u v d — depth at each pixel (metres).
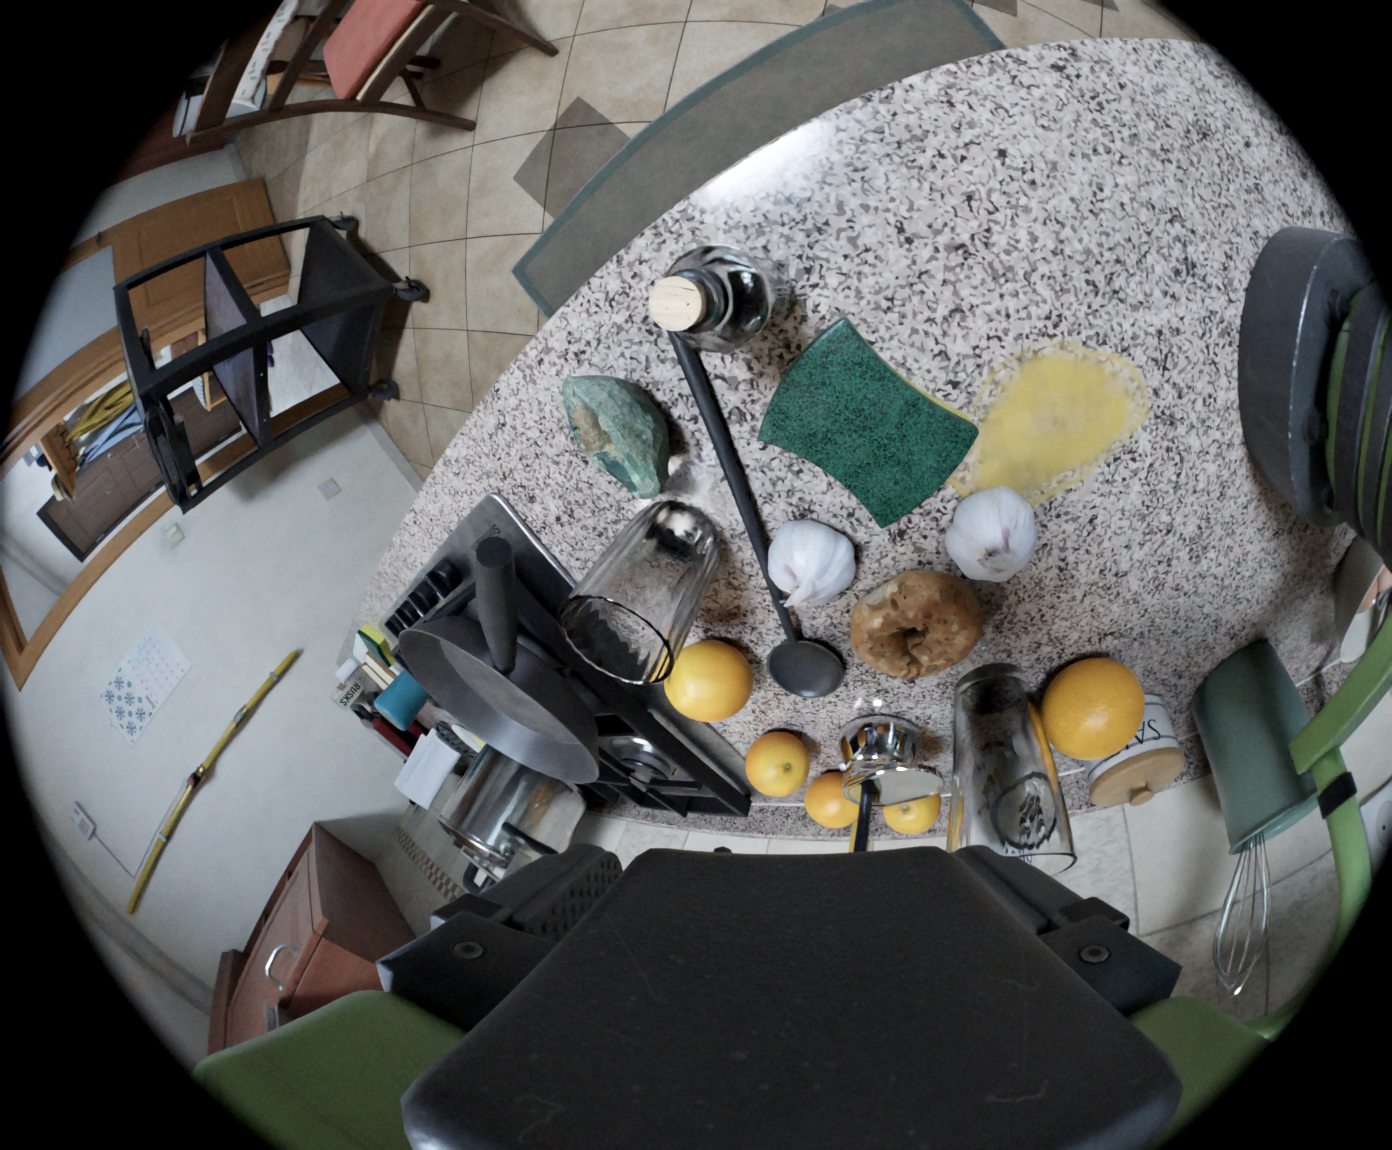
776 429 0.182
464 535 0.340
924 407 0.154
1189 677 0.201
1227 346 0.081
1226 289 0.064
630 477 0.217
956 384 0.165
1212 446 0.115
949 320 0.148
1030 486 0.180
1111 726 0.179
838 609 0.276
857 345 0.147
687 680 0.285
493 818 0.490
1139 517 0.161
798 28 0.369
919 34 0.300
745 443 0.220
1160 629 0.193
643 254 0.166
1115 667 0.194
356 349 1.050
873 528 0.229
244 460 0.773
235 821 0.622
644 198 0.765
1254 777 0.105
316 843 0.629
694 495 0.252
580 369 0.217
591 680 0.376
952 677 0.284
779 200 0.135
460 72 0.473
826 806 0.377
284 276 1.009
